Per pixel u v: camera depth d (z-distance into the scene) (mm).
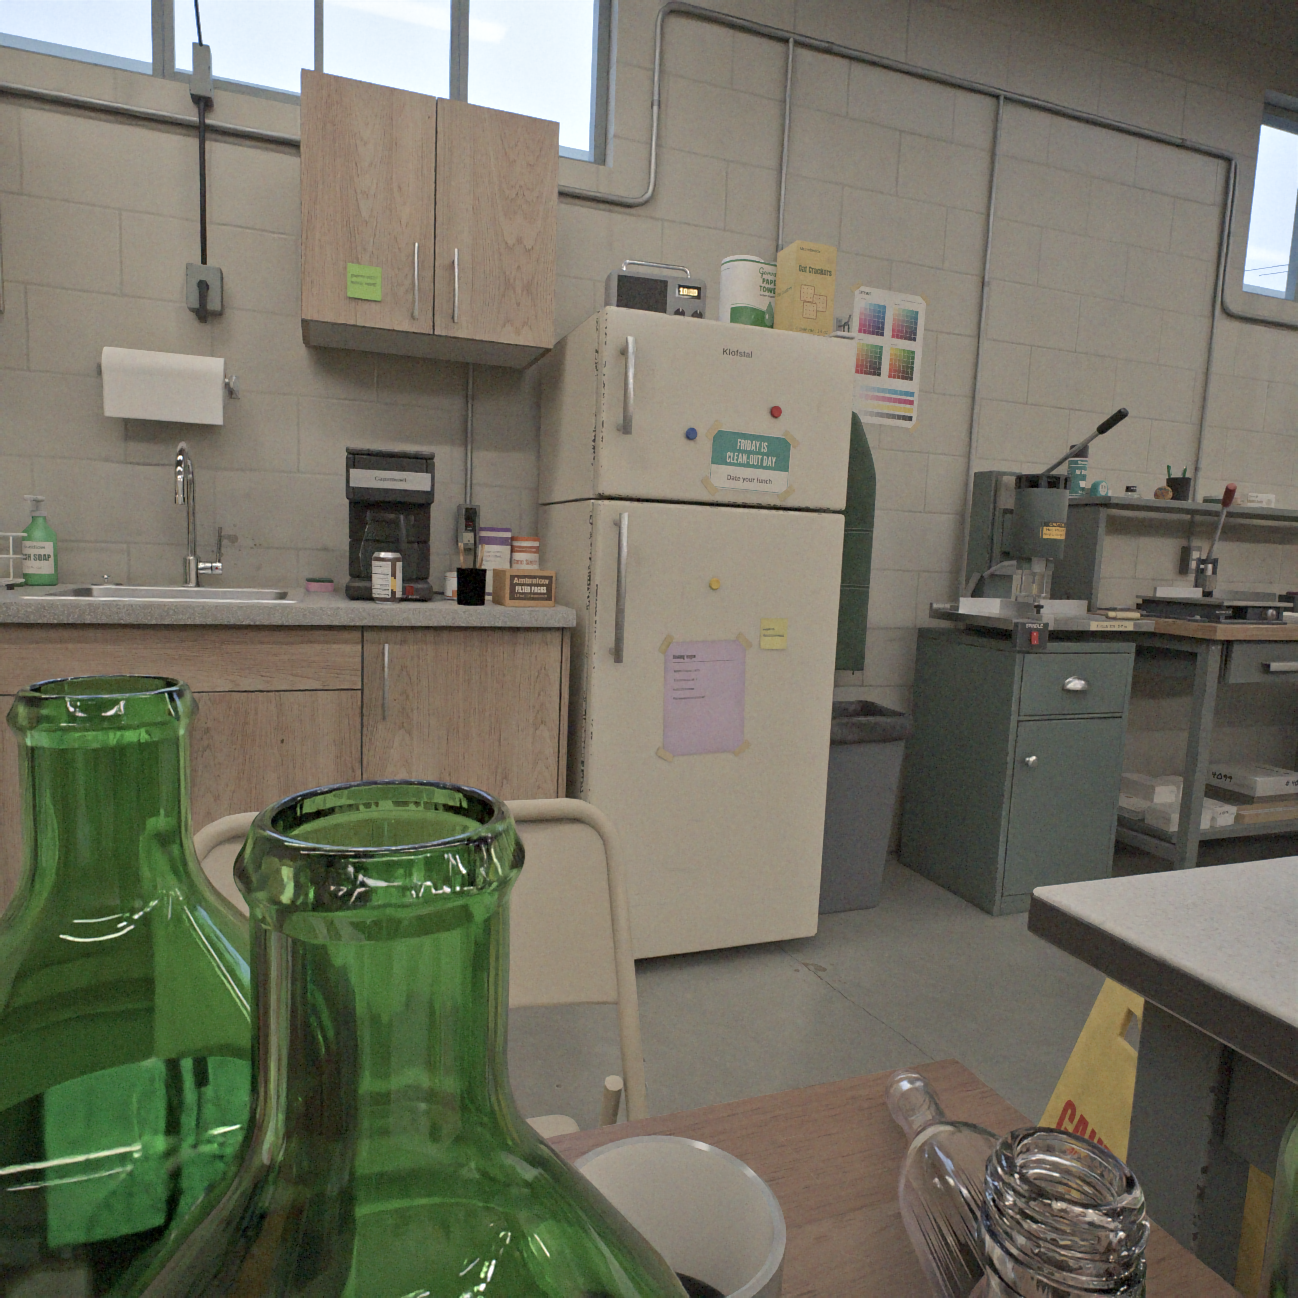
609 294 2215
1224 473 3531
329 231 2021
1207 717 2727
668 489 2062
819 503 2204
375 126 2027
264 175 2252
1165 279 3306
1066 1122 1021
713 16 2575
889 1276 397
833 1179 457
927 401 3013
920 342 2974
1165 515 3450
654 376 2017
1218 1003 438
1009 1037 1978
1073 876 2735
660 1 2541
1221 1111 498
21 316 2114
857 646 2837
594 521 2040
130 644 1771
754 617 2180
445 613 1939
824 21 2719
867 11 2764
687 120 2610
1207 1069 497
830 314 2234
